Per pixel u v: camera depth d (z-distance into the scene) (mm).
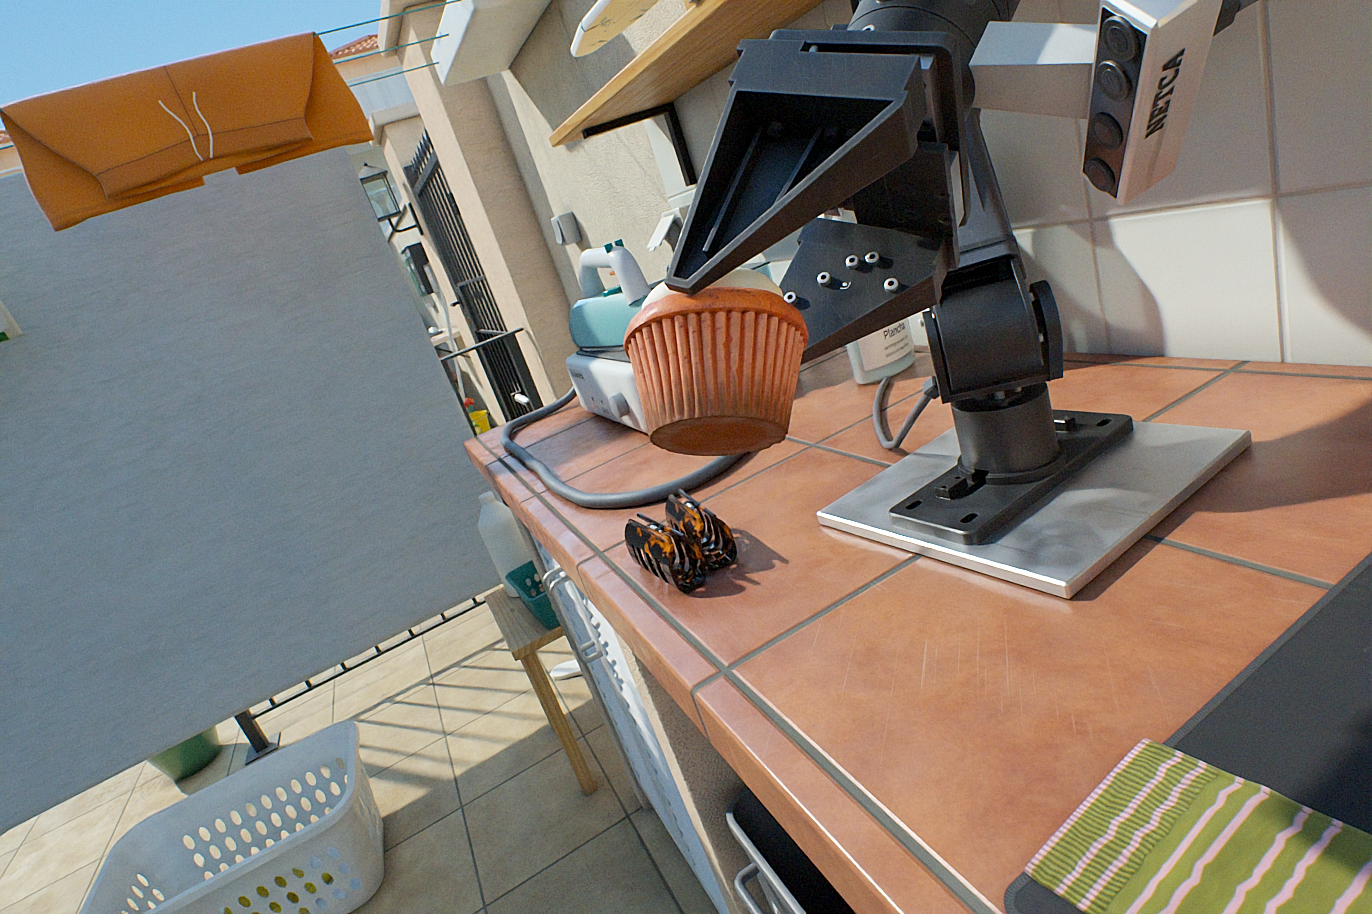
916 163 284
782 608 499
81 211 1305
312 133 1422
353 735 1731
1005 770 324
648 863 1434
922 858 298
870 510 562
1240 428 517
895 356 865
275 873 1475
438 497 2012
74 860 2110
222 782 1733
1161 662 350
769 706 413
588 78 1547
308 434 1864
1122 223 659
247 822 1754
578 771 1642
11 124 1254
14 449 1635
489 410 5608
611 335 1055
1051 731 335
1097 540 434
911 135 245
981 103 301
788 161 270
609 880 1428
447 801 1805
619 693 1153
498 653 2406
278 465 1843
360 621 1983
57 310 1624
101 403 1683
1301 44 498
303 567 1904
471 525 2060
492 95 2195
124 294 1666
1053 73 273
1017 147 720
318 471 1888
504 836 1631
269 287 1776
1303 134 518
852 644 439
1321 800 265
